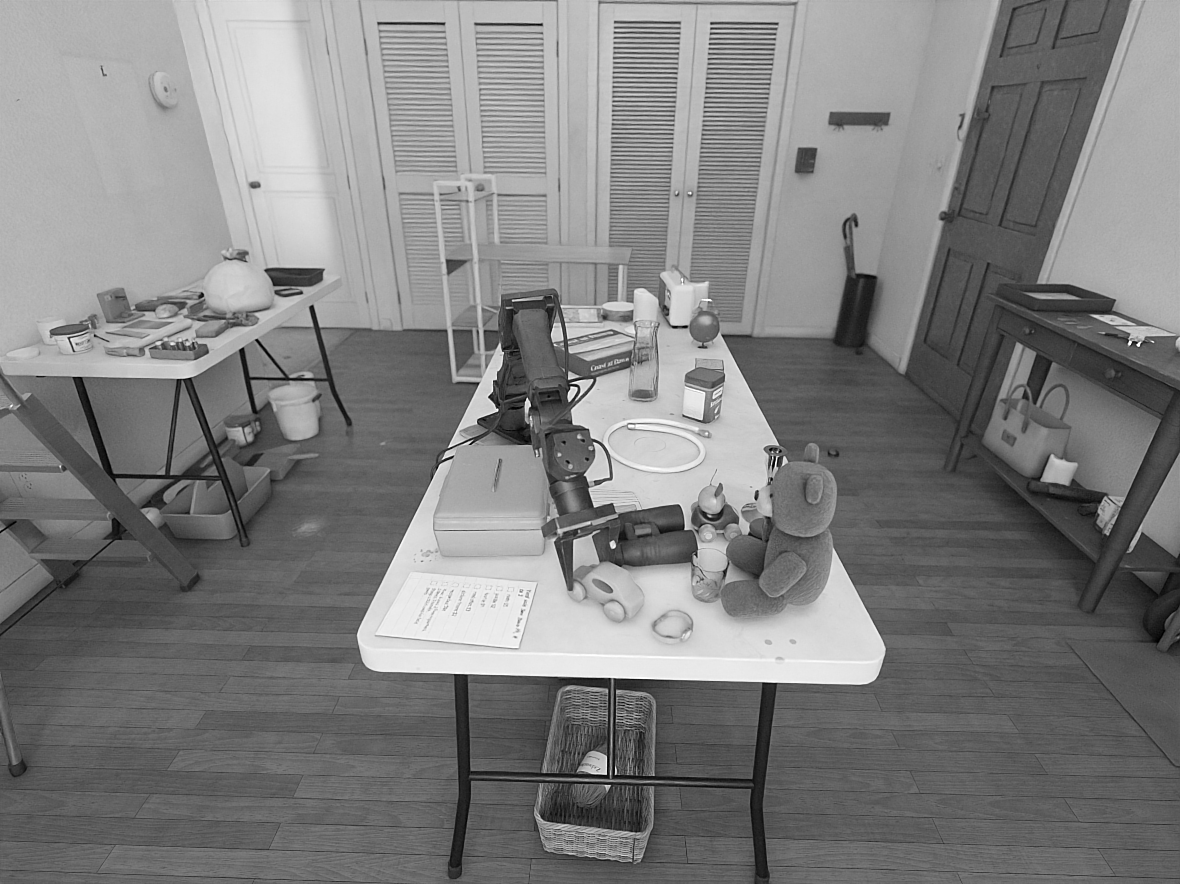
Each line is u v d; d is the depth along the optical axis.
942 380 3.453
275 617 1.941
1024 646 1.866
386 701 1.665
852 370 3.950
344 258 4.382
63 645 1.828
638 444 1.419
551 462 0.887
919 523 2.438
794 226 4.199
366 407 3.363
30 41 1.974
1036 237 2.721
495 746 1.549
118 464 2.371
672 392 1.695
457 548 1.035
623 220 4.212
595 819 1.382
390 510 2.479
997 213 2.997
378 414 3.285
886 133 3.928
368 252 4.339
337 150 4.053
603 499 1.204
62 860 1.300
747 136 3.963
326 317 4.574
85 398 2.049
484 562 1.034
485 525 1.011
